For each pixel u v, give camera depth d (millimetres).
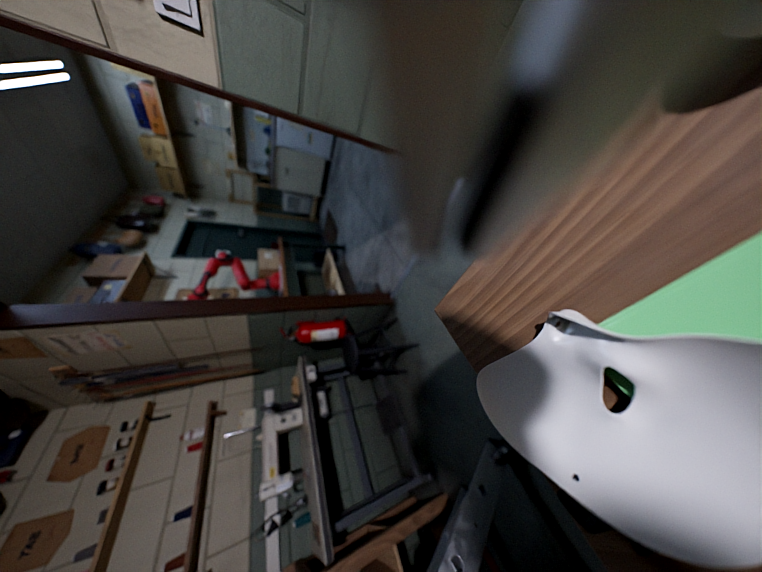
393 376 1849
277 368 2018
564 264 198
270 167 3568
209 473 1418
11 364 1047
